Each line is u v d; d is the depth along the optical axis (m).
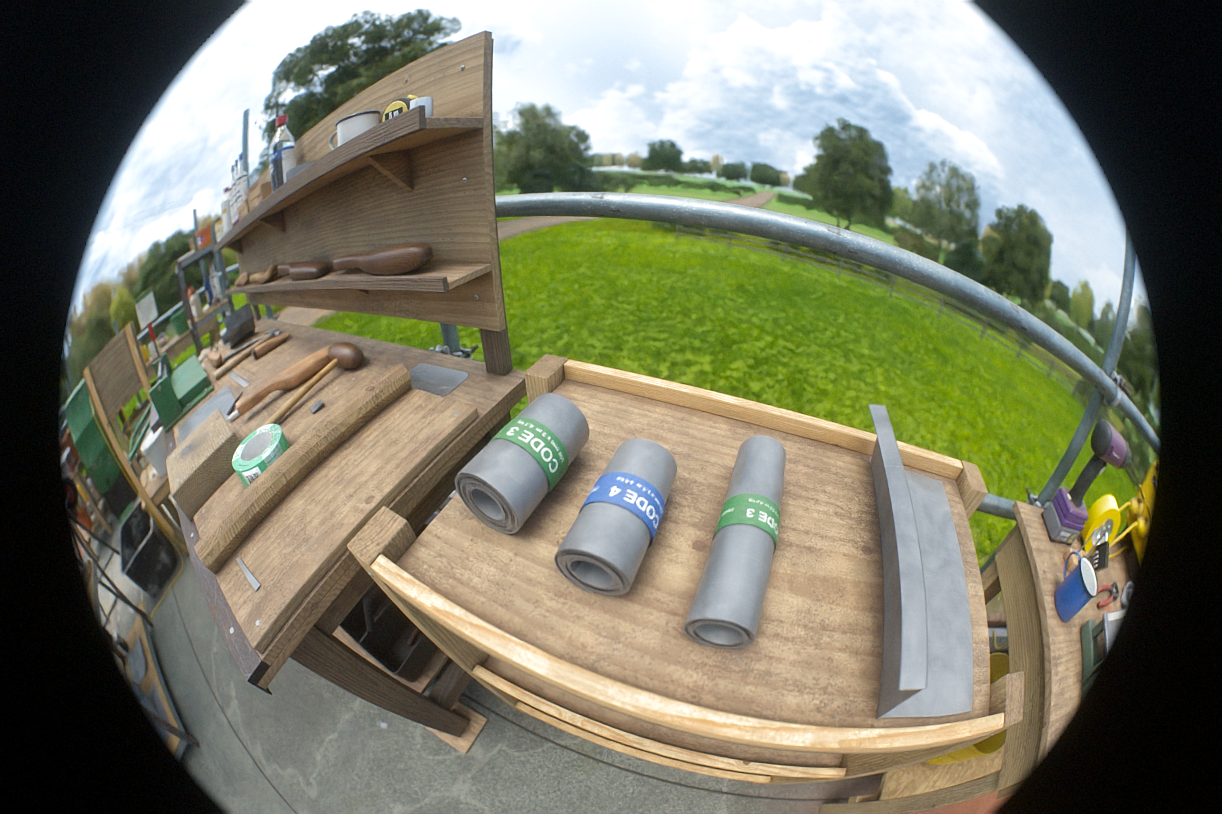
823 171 33.296
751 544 0.307
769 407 0.533
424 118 0.312
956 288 0.394
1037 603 0.235
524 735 0.791
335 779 0.487
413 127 0.314
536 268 13.520
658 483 0.369
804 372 7.372
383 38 11.731
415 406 0.582
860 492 0.427
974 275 21.536
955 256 21.914
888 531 0.340
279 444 0.436
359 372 0.683
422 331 9.132
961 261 21.823
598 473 0.467
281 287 0.677
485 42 0.315
